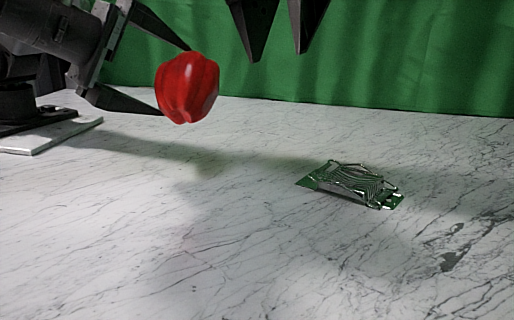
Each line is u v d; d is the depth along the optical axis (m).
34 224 0.507
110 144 0.743
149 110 0.586
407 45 0.956
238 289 0.411
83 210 0.537
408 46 0.956
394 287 0.424
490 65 0.938
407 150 0.765
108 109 0.558
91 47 0.524
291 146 0.765
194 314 0.380
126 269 0.434
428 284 0.431
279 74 1.034
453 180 0.656
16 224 0.506
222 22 1.016
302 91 1.028
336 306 0.396
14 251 0.460
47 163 0.662
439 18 0.919
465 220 0.548
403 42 0.955
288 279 0.427
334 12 0.955
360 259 0.462
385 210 0.563
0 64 0.697
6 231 0.493
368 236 0.504
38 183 0.601
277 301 0.398
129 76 1.112
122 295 0.400
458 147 0.786
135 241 0.479
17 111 0.749
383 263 0.458
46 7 0.492
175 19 1.043
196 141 0.771
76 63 0.540
